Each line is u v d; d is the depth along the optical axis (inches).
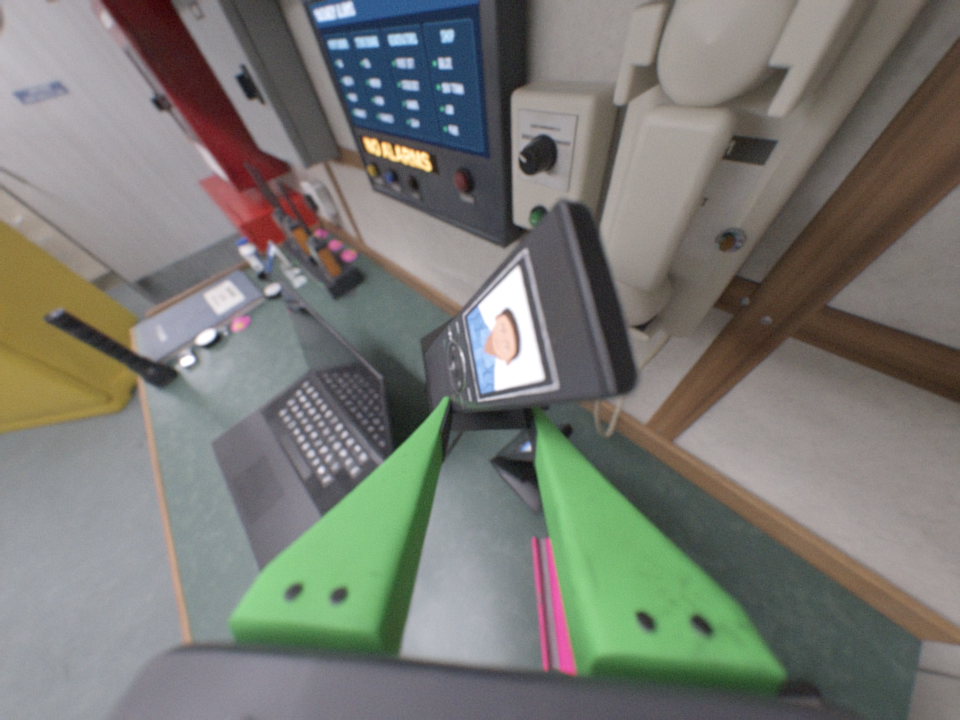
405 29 11.40
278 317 31.70
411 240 25.94
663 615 2.75
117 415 65.52
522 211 12.38
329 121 23.48
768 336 9.98
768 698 2.12
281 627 2.81
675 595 2.90
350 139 22.81
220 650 2.43
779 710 2.03
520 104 9.64
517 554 16.07
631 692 2.11
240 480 20.26
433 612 15.08
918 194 6.22
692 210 6.42
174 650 2.50
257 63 19.34
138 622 41.19
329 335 16.58
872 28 4.60
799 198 7.63
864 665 12.09
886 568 12.17
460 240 20.33
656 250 7.40
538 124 9.55
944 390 7.74
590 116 8.43
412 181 17.18
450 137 13.16
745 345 10.71
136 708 2.16
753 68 4.66
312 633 2.80
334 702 2.10
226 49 20.48
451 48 10.50
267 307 33.09
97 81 62.02
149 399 27.01
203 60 29.33
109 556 47.22
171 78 28.56
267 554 17.23
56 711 36.59
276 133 23.72
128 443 60.40
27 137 59.80
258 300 33.29
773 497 14.23
